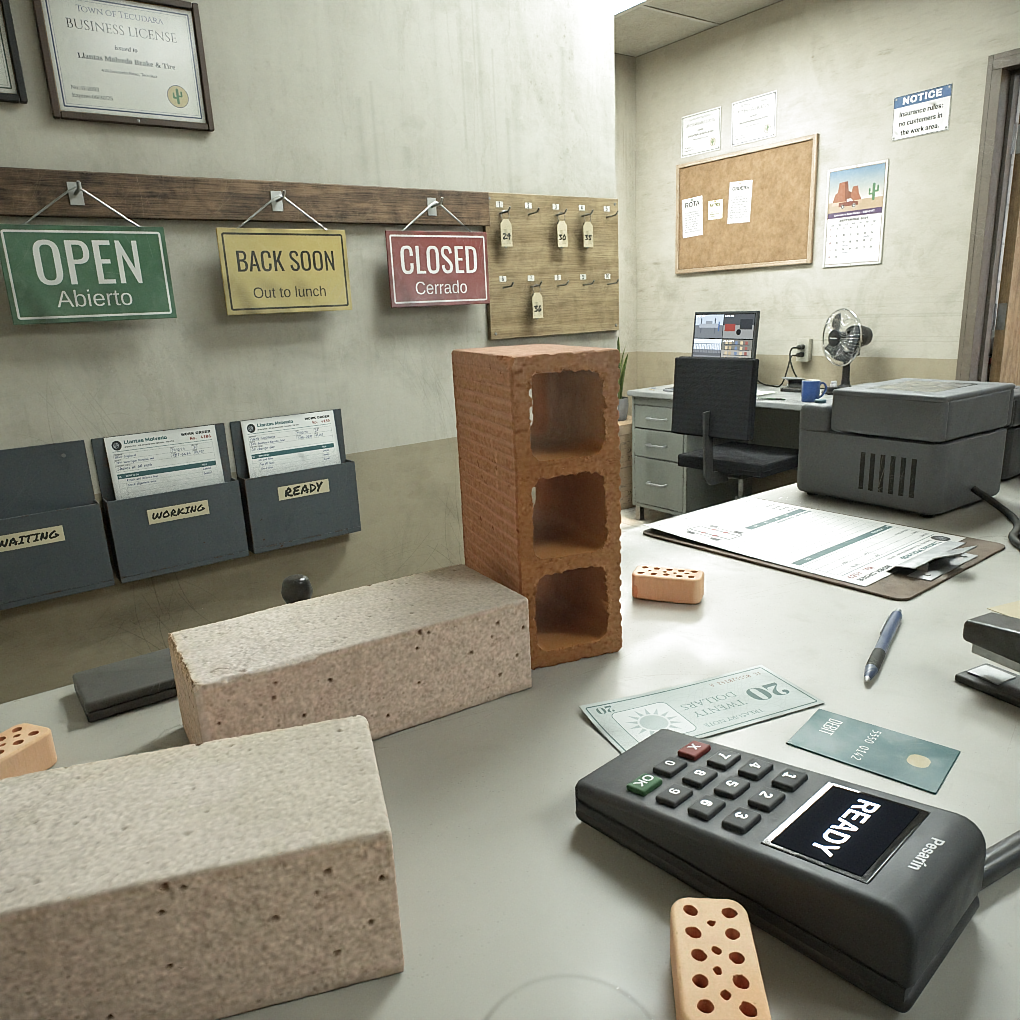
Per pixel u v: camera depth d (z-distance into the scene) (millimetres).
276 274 1649
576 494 643
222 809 335
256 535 1720
